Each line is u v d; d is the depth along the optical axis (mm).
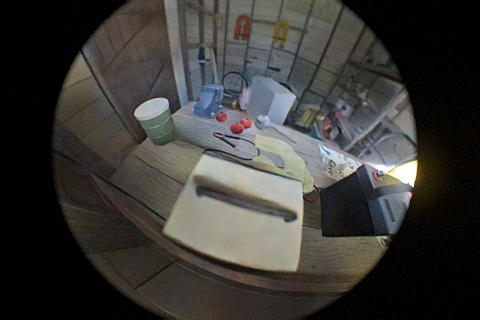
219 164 203
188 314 74
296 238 127
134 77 844
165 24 794
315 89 2043
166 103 324
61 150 174
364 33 763
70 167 212
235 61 2246
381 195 113
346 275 135
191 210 146
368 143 744
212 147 417
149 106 309
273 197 171
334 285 98
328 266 171
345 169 406
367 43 761
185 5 653
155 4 544
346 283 95
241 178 189
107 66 536
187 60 1205
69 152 204
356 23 749
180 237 119
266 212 117
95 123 546
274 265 103
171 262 212
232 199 123
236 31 1555
